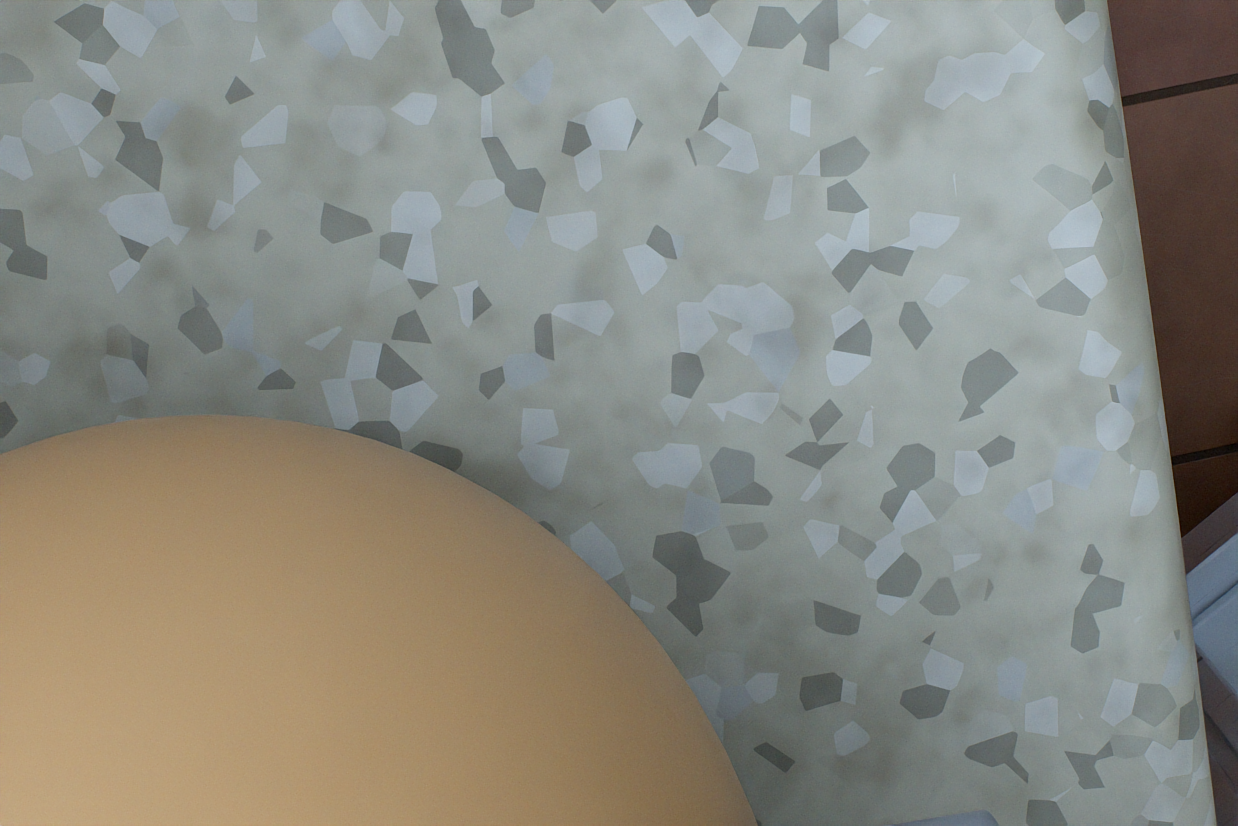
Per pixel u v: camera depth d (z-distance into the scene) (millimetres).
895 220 84
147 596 55
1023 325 86
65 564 56
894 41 82
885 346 86
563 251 84
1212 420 1040
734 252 85
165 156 83
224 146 83
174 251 84
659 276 85
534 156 83
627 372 86
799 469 87
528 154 83
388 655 55
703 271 85
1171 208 1008
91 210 83
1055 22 83
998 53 83
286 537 58
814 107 83
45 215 83
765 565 89
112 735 50
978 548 89
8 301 84
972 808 92
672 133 83
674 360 86
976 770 92
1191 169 1003
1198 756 94
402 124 83
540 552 65
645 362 86
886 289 85
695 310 85
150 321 85
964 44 83
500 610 59
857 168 84
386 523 61
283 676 53
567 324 85
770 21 82
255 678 52
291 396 86
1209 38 985
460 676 55
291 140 83
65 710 51
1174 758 92
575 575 66
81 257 84
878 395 87
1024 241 85
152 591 55
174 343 85
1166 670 91
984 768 92
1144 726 92
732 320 85
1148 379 88
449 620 57
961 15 82
